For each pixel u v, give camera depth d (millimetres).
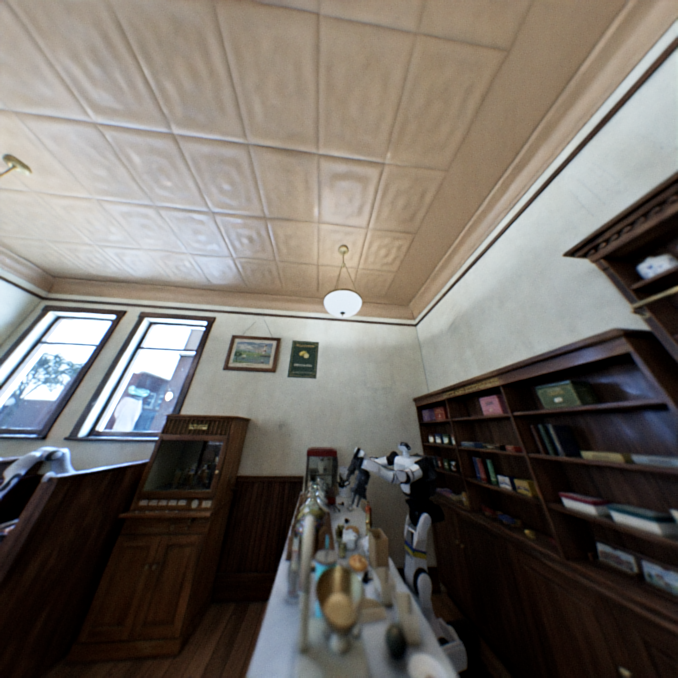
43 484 1278
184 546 1659
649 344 921
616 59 1153
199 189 1898
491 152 1607
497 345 1888
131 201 2012
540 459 1323
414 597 1303
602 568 1026
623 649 848
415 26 1114
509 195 1804
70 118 1482
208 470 2098
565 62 1214
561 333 1386
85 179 1846
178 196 1957
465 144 1566
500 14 1078
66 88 1346
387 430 2713
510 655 1313
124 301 3215
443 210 2031
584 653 966
